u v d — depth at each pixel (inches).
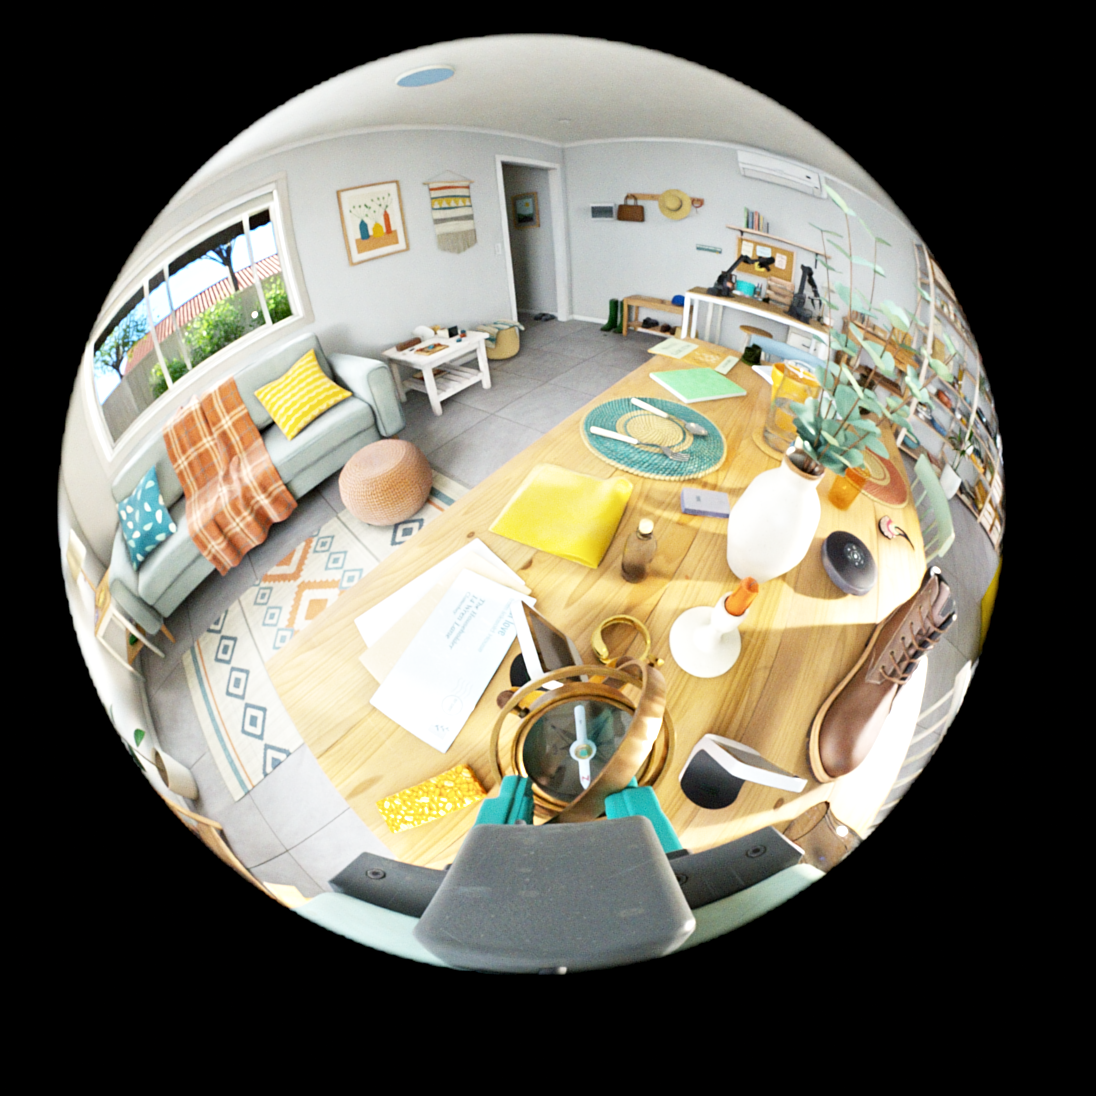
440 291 98.04
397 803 9.33
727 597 12.02
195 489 50.20
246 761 27.80
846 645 12.02
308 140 32.35
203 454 51.11
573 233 125.26
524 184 117.49
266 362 58.08
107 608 21.92
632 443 25.45
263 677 39.35
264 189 35.91
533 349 125.40
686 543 18.57
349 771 10.53
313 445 58.90
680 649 13.80
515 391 98.55
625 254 118.70
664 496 21.44
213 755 26.13
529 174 111.75
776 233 71.67
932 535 43.36
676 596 16.24
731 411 28.96
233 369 59.02
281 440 60.38
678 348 41.14
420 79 20.46
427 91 29.28
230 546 49.07
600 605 16.39
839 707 8.62
